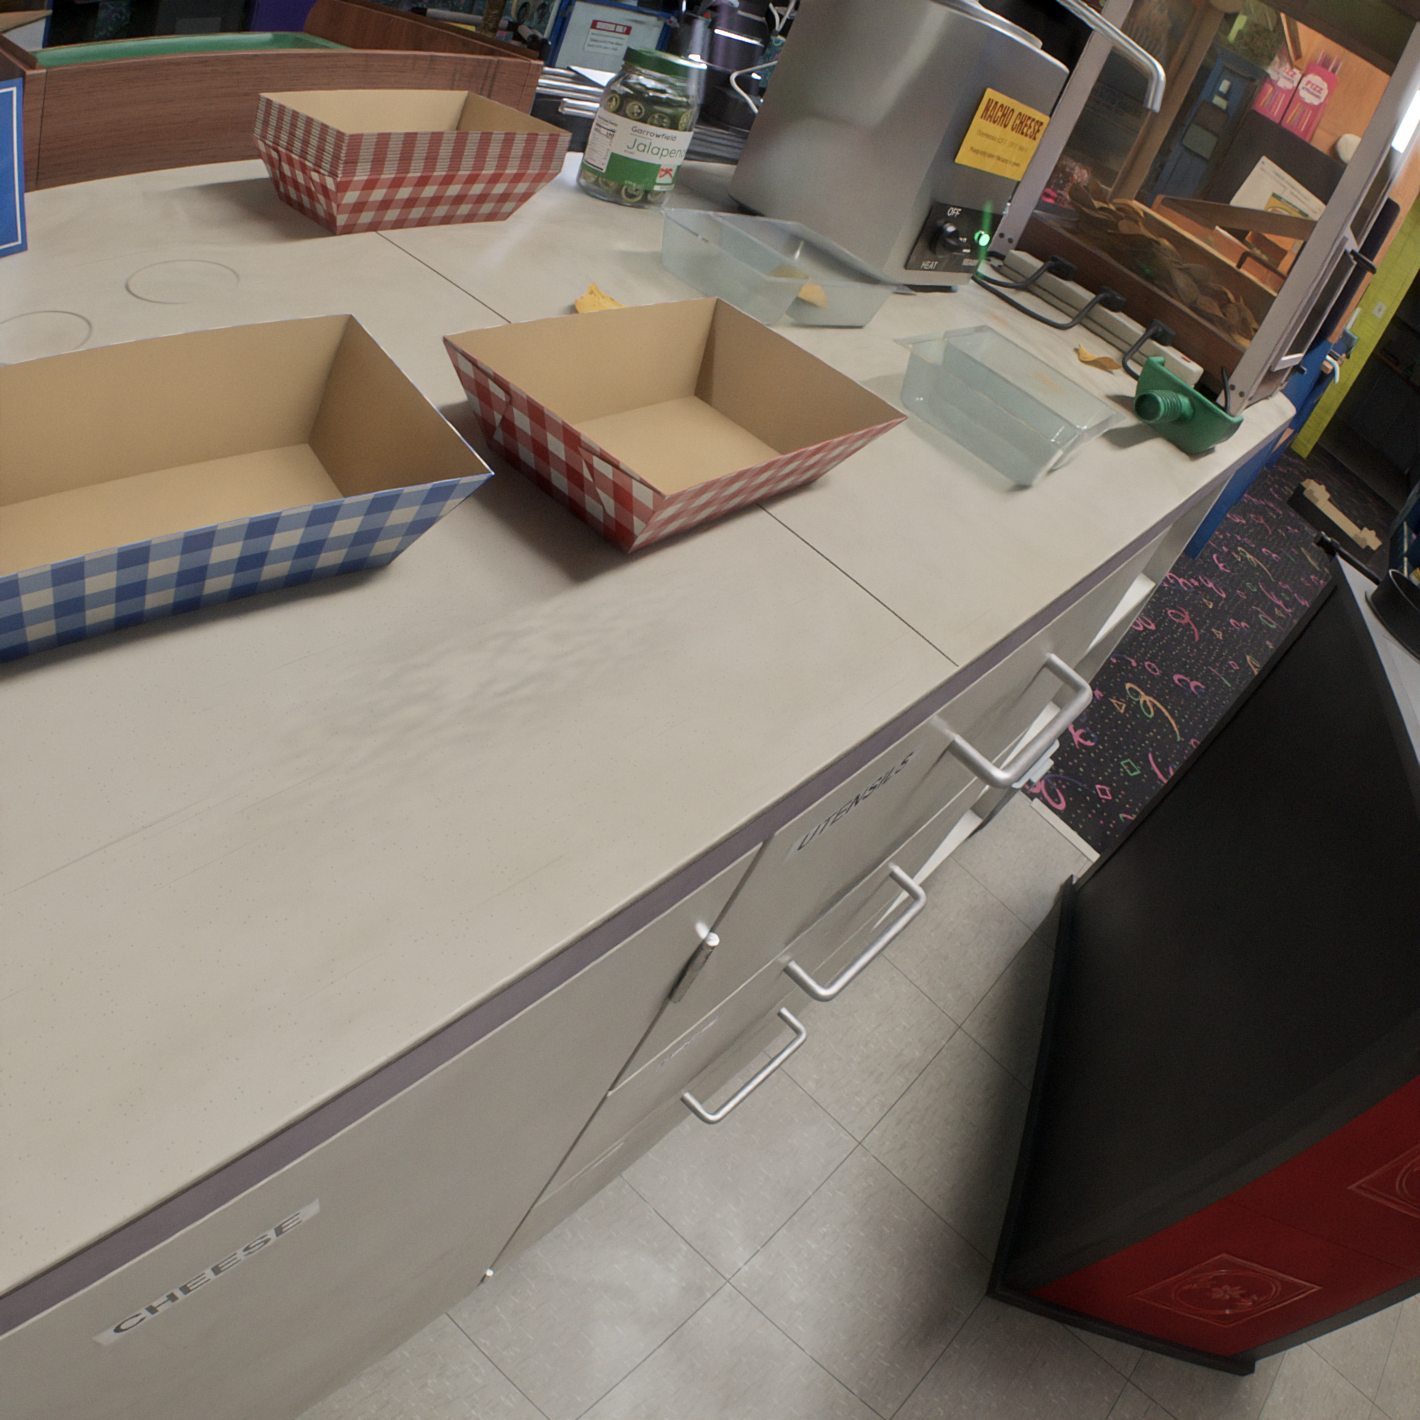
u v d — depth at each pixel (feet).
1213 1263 3.198
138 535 0.968
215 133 2.190
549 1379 3.104
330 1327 1.440
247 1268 0.810
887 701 1.189
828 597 1.309
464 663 1.001
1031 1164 4.342
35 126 1.738
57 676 0.803
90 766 0.754
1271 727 4.250
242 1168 0.612
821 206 2.500
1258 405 3.788
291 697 0.892
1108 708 7.758
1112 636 4.664
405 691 0.947
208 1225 0.648
